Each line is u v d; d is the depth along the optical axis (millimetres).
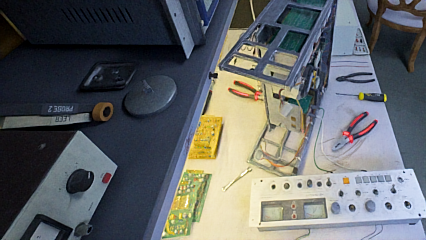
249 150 842
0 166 267
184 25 499
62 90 482
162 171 365
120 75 490
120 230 313
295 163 800
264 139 856
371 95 962
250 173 787
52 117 360
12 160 272
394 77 2084
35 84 495
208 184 762
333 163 803
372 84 1036
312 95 854
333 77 1069
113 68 516
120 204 334
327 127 897
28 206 239
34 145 284
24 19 520
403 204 646
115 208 331
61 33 541
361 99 967
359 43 1220
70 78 504
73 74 512
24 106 320
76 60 543
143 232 311
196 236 670
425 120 1784
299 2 731
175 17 462
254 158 821
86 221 306
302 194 681
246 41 575
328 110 949
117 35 540
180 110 442
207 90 538
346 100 981
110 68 517
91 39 550
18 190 249
